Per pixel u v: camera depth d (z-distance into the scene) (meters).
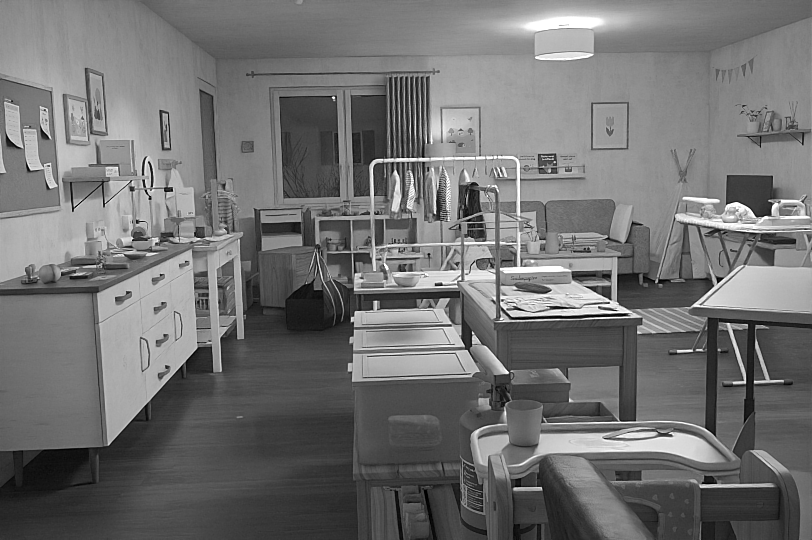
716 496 1.150
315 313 6.356
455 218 9.027
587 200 8.820
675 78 8.977
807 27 7.033
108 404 3.272
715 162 8.917
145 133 5.735
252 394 4.585
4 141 3.433
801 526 1.830
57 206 3.988
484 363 2.117
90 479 3.363
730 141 8.543
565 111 8.952
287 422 4.060
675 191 8.711
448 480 2.350
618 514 0.732
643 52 8.922
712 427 1.601
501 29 7.205
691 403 4.224
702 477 3.233
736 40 8.217
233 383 4.834
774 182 7.663
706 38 8.032
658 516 1.148
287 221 8.200
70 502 3.132
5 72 3.490
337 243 8.897
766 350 5.361
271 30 6.985
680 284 8.333
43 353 3.191
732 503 1.151
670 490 1.144
